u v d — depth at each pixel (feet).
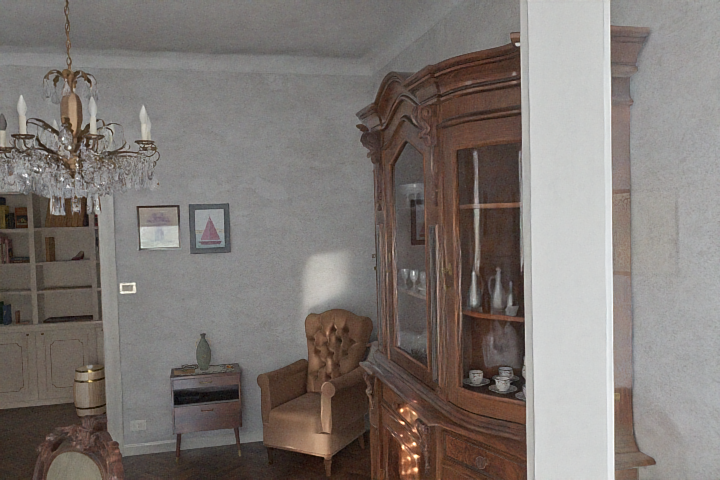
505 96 7.672
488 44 10.596
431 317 9.075
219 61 16.362
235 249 16.733
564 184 4.377
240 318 16.830
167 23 13.500
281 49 15.832
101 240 15.875
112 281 15.956
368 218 17.595
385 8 12.905
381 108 10.887
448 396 8.809
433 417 8.649
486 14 10.627
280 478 14.556
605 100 4.293
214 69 16.426
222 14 13.005
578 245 4.374
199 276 16.531
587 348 4.393
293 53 16.249
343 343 16.170
